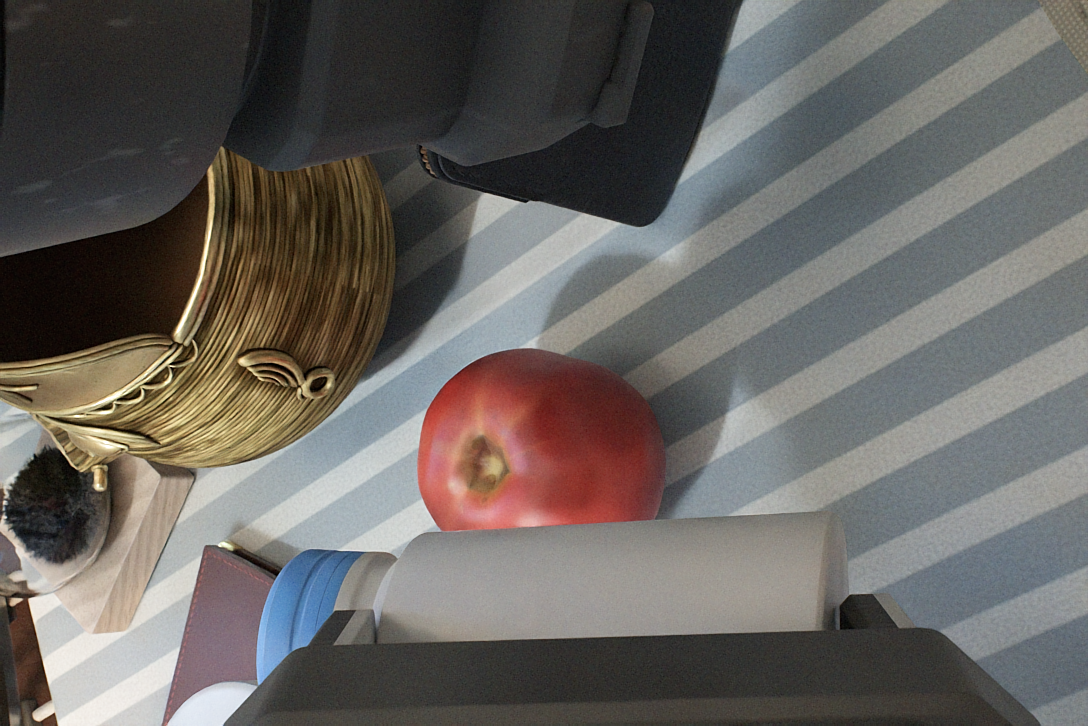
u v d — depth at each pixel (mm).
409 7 245
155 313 493
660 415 406
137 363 384
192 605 494
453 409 377
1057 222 346
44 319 462
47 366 373
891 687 191
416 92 257
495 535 287
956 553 354
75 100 199
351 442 474
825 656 201
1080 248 342
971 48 361
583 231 426
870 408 370
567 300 427
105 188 217
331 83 239
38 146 199
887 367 368
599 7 258
